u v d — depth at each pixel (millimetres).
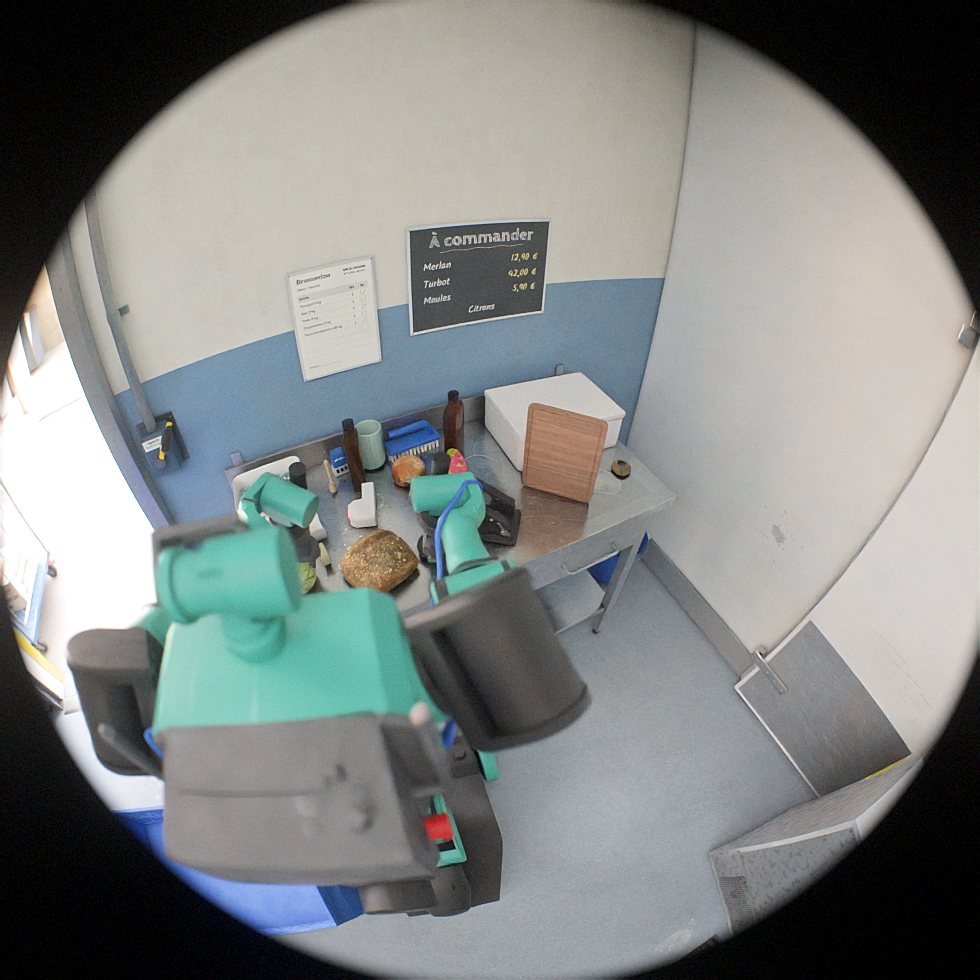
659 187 1223
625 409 1902
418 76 716
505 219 1106
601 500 1264
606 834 1242
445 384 1391
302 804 231
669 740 1517
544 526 1187
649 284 1500
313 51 556
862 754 996
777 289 1099
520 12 646
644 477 1343
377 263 1033
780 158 855
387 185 900
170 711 269
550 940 915
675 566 1970
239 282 876
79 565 1848
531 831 1261
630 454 1420
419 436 1371
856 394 970
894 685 892
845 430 1041
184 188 642
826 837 612
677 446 1763
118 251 633
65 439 2747
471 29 655
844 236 807
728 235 1174
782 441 1281
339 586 1018
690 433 1673
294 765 255
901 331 763
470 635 366
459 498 810
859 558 1011
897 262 690
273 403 1136
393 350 1226
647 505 1257
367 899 399
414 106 775
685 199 1255
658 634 1887
